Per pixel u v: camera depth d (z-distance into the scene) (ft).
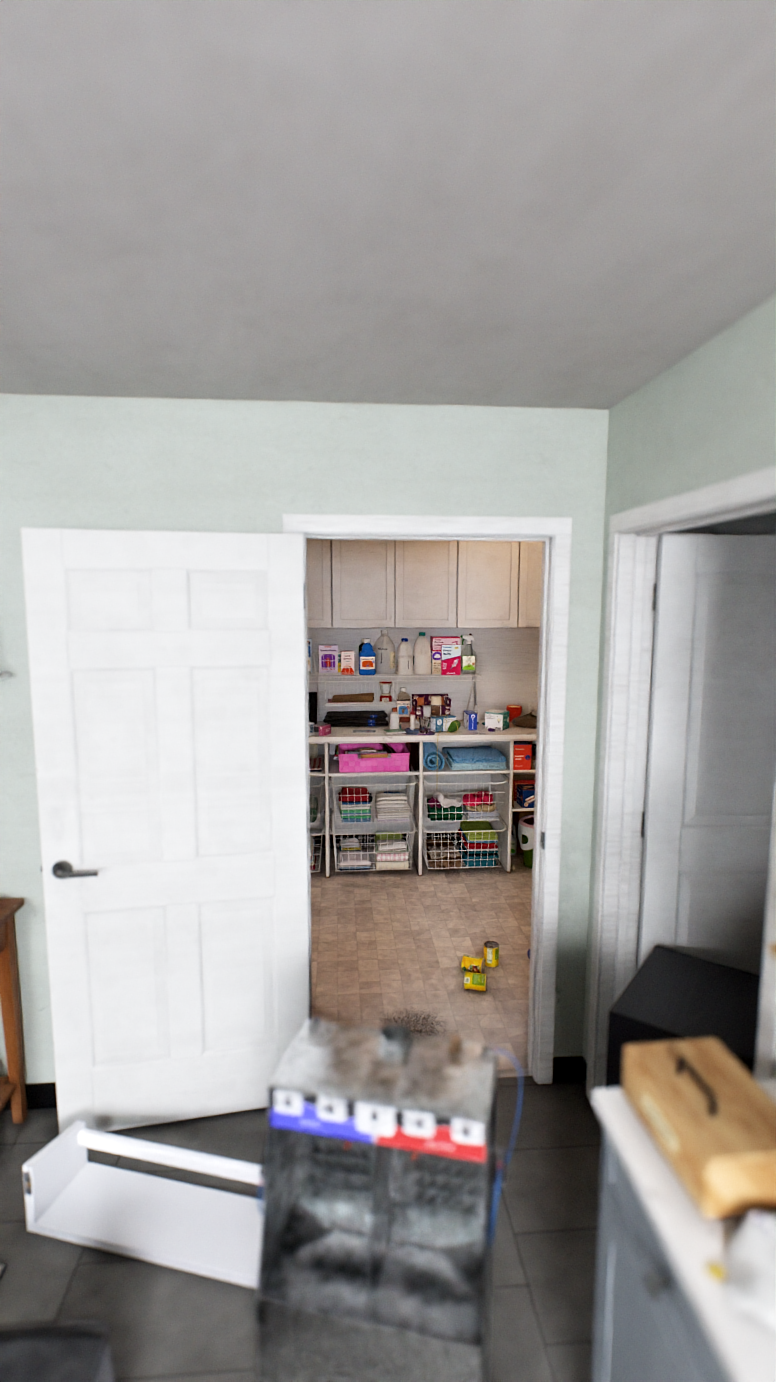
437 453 7.654
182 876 7.683
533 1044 8.791
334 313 5.145
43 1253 6.431
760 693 7.598
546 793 8.233
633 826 7.903
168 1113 7.989
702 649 7.536
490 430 7.667
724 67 2.752
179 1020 7.880
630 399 7.173
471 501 7.749
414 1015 10.105
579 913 8.482
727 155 3.298
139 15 2.515
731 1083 3.888
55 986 7.535
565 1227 6.714
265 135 3.166
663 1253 3.593
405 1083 4.722
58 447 7.339
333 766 15.403
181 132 3.147
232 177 3.483
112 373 6.543
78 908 7.484
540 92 2.891
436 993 10.681
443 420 7.614
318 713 16.433
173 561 7.251
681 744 7.653
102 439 7.363
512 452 7.716
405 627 15.208
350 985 10.894
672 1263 3.455
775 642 7.528
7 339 5.687
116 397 7.321
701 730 7.644
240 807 7.734
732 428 5.331
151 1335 5.719
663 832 7.780
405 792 16.858
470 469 7.704
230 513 7.562
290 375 6.584
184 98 2.933
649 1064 4.045
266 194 3.629
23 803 7.784
